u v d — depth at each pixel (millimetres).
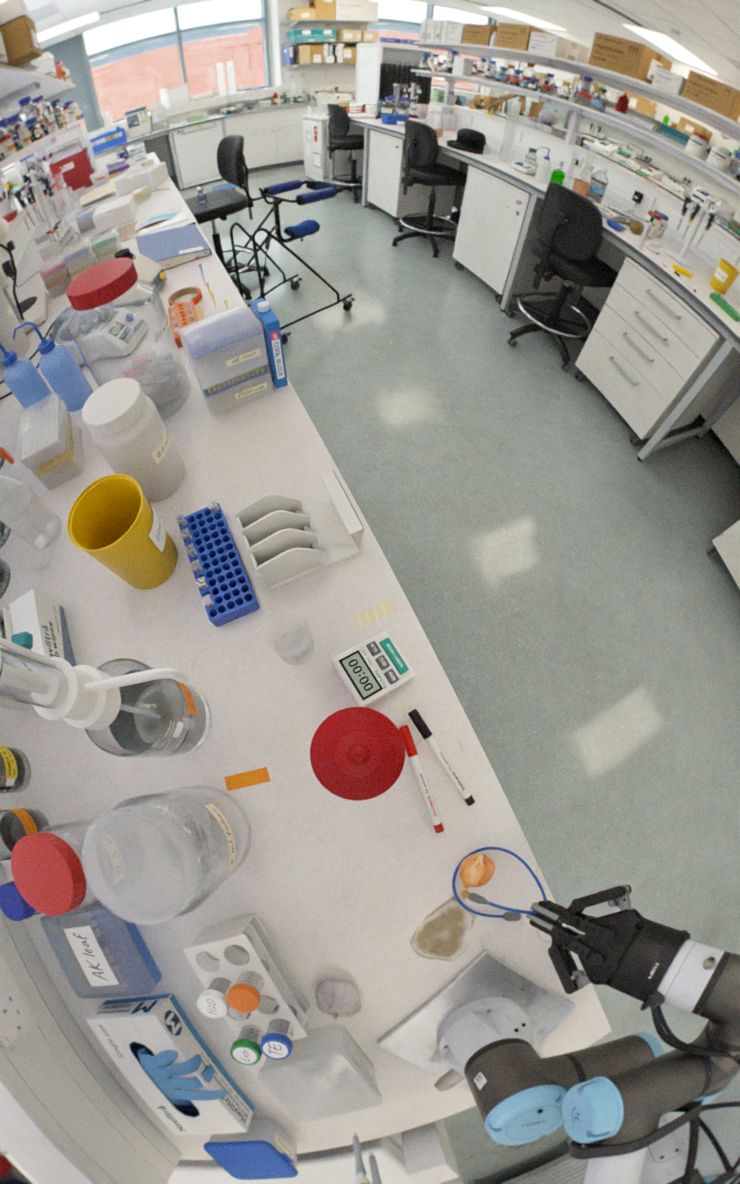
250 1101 295
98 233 1128
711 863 1143
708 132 1536
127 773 485
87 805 463
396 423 1847
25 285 998
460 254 2298
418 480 1733
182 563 595
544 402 1949
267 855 457
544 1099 175
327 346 2049
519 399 1945
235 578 559
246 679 538
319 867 454
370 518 1660
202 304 845
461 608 1535
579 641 1496
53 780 471
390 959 408
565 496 1734
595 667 1460
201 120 2628
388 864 458
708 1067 101
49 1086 179
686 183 2332
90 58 1455
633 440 1849
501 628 1510
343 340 2071
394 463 1761
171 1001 354
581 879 1171
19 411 727
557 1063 226
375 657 531
